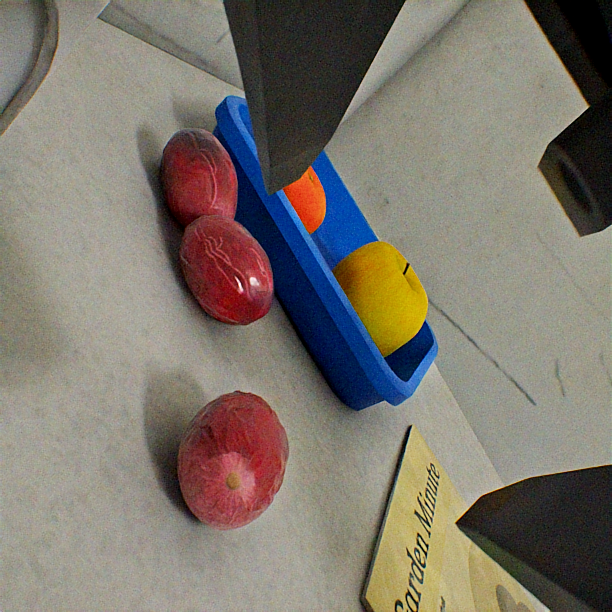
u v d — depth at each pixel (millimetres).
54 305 264
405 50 839
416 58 865
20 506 205
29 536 202
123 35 462
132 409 270
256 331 397
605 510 115
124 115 400
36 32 225
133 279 319
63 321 263
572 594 100
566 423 822
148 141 409
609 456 805
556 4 72
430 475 502
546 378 827
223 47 597
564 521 120
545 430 832
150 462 263
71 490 224
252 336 390
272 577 289
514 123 823
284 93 122
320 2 108
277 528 311
